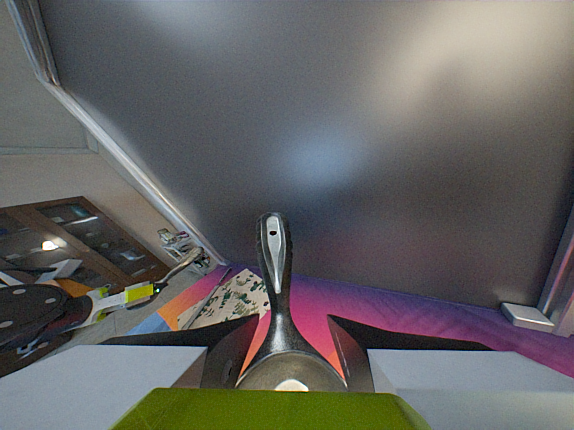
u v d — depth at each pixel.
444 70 0.119
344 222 0.255
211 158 0.312
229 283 0.517
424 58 0.120
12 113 1.260
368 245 0.261
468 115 0.127
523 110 0.114
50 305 0.150
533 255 0.165
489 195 0.151
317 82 0.159
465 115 0.128
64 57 0.331
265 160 0.252
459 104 0.126
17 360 1.249
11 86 1.072
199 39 0.186
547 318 0.183
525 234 0.157
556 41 0.094
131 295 0.205
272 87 0.181
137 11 0.200
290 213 0.303
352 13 0.123
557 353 0.167
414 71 0.126
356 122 0.165
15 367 1.236
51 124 1.484
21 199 1.615
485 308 0.227
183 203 0.524
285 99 0.183
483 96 0.118
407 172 0.171
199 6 0.166
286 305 0.082
